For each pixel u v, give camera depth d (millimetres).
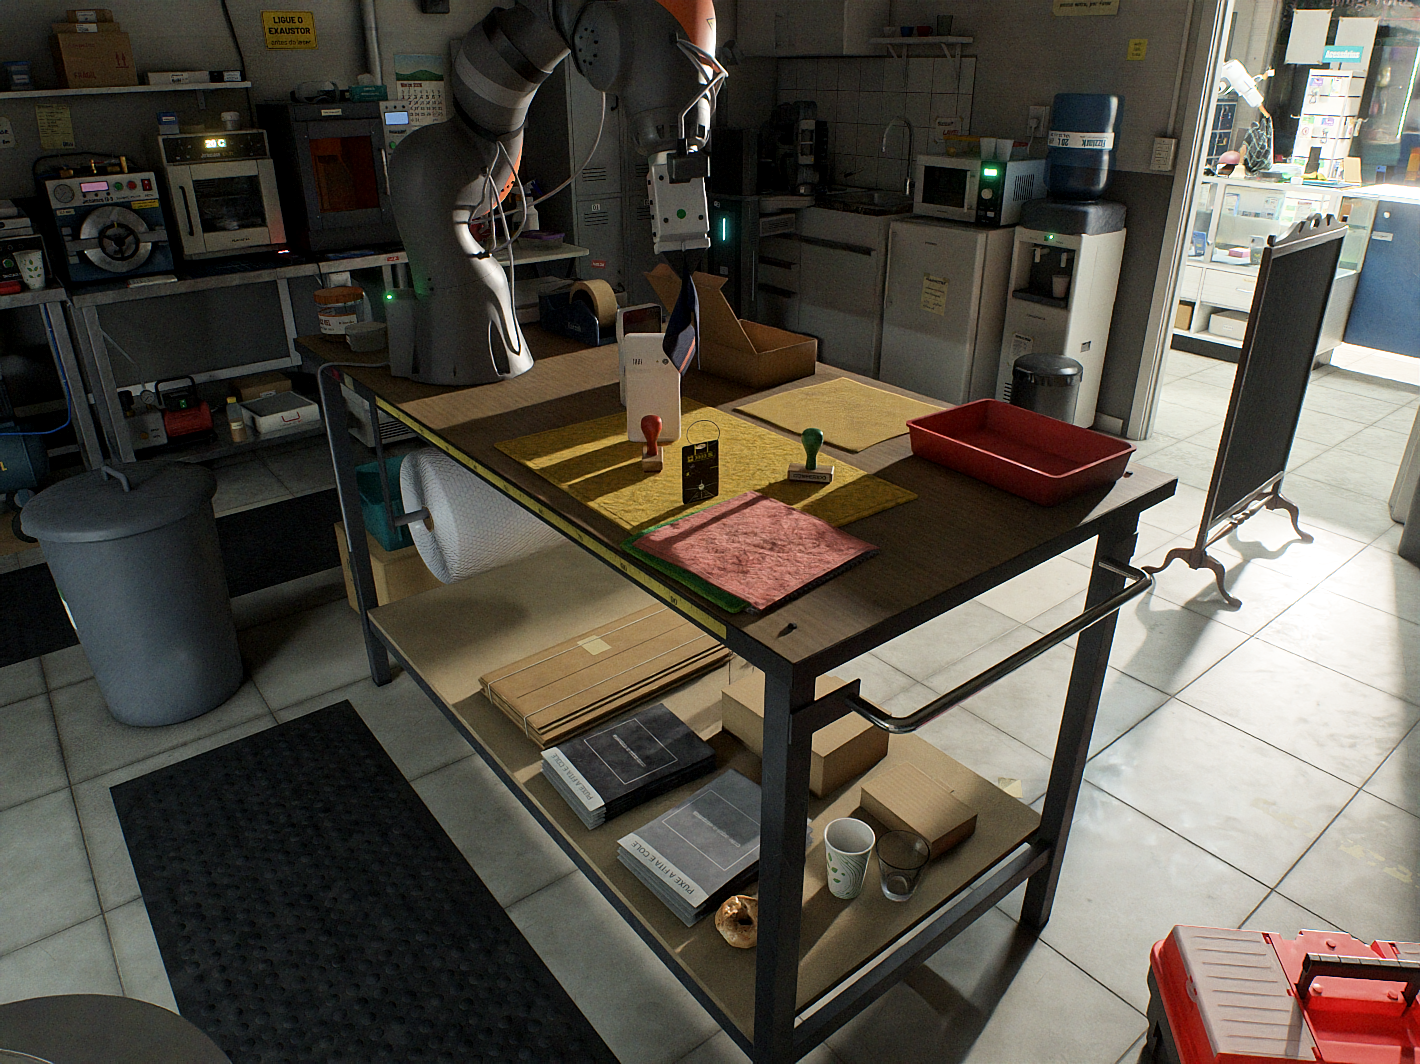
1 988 1583
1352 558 3019
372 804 2016
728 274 4197
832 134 4859
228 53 3455
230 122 3268
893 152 4587
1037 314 3815
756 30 4676
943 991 1600
